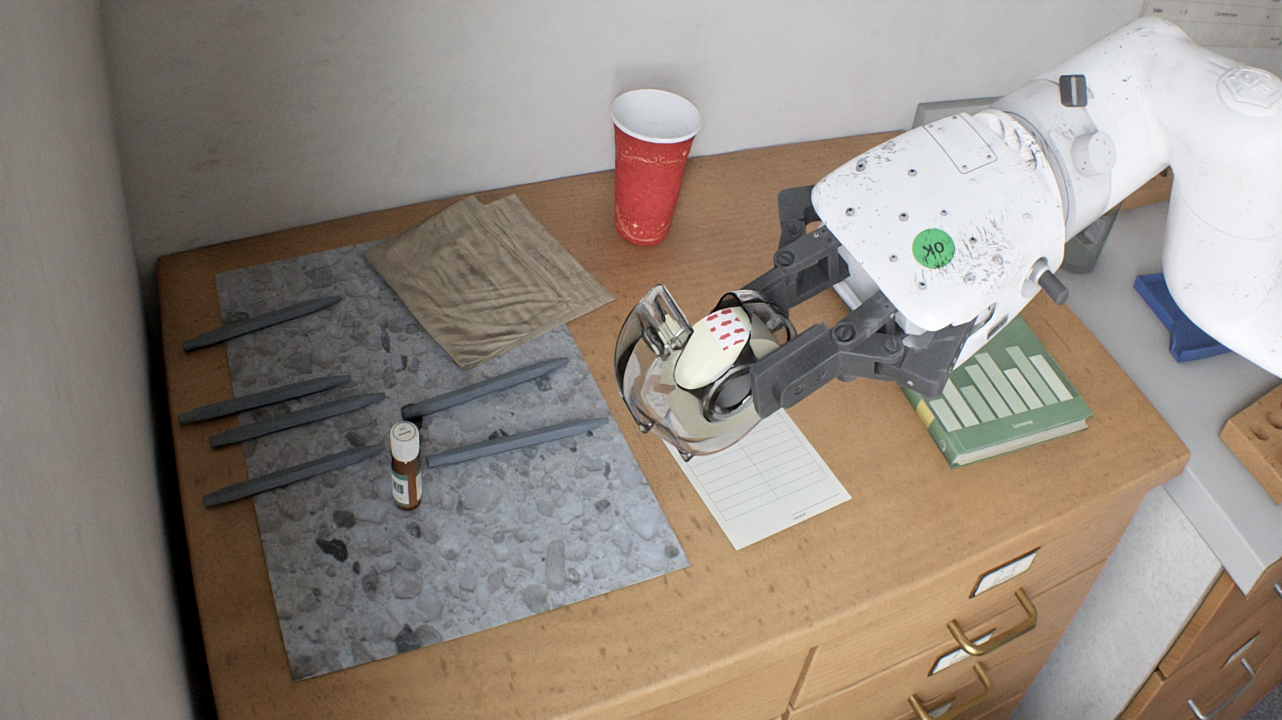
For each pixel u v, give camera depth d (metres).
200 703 0.644
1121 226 1.145
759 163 1.065
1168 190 1.201
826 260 0.500
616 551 0.700
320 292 0.834
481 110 0.915
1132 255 1.105
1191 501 0.870
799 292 0.506
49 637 0.252
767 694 0.743
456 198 0.951
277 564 0.647
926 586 0.725
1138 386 0.941
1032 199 0.475
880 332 0.480
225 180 0.833
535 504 0.718
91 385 0.440
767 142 1.093
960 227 0.472
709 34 0.975
